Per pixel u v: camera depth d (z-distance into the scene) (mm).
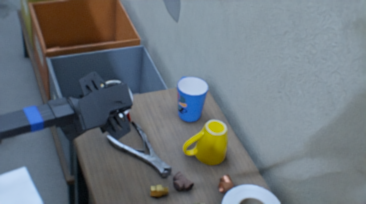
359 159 1041
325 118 1123
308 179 1227
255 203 1281
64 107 911
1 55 2867
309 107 1172
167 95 1586
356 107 1022
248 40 1383
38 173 2304
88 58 2053
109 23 2473
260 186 1368
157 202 1284
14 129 860
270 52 1289
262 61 1333
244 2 1368
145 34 2213
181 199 1301
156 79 2031
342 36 1025
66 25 2384
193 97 1434
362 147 1026
